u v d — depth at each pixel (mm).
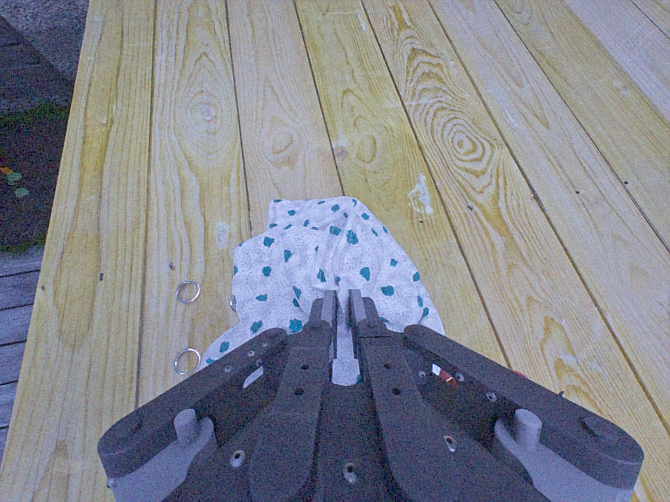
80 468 181
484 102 308
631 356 212
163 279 228
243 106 301
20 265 1131
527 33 354
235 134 286
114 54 327
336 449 54
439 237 246
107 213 250
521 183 269
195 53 331
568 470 53
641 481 183
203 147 279
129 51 330
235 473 50
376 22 358
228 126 290
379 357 74
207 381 75
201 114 295
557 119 300
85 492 176
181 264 233
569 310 224
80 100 299
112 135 283
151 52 330
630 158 282
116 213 250
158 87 309
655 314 224
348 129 291
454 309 222
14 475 179
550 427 56
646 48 345
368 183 266
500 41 347
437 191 264
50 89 1314
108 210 251
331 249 159
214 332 213
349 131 290
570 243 246
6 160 1320
